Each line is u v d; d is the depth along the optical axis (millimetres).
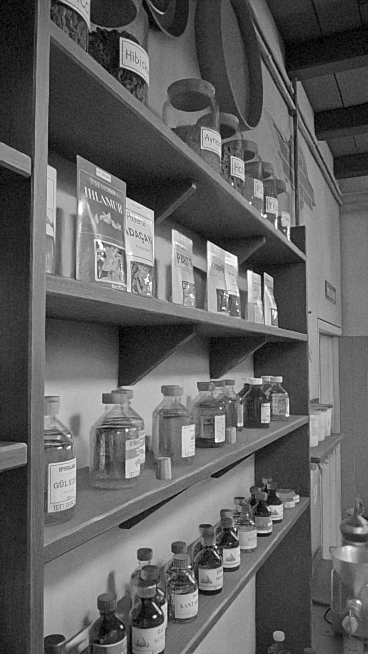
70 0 592
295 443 1671
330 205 3466
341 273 3837
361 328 3760
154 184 949
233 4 1544
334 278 3535
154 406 1093
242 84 1623
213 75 1369
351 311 3795
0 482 471
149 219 917
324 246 3185
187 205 1077
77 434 845
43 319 481
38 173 479
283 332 1375
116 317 766
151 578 809
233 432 1095
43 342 480
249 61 1676
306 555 1639
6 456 433
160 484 725
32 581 456
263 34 1936
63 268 823
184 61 1286
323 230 3168
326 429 2155
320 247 3049
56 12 586
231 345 1358
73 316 746
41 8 487
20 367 467
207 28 1337
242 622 1581
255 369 1738
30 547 456
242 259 1358
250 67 1682
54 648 592
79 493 676
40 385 474
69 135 741
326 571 2575
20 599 455
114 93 628
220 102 1419
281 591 1666
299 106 2497
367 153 3554
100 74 597
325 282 3166
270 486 1391
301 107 2520
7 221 482
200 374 1326
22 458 450
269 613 1679
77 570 834
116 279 738
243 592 1596
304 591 1636
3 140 489
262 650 1682
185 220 1191
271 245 1449
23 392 464
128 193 971
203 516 1320
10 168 449
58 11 589
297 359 1681
